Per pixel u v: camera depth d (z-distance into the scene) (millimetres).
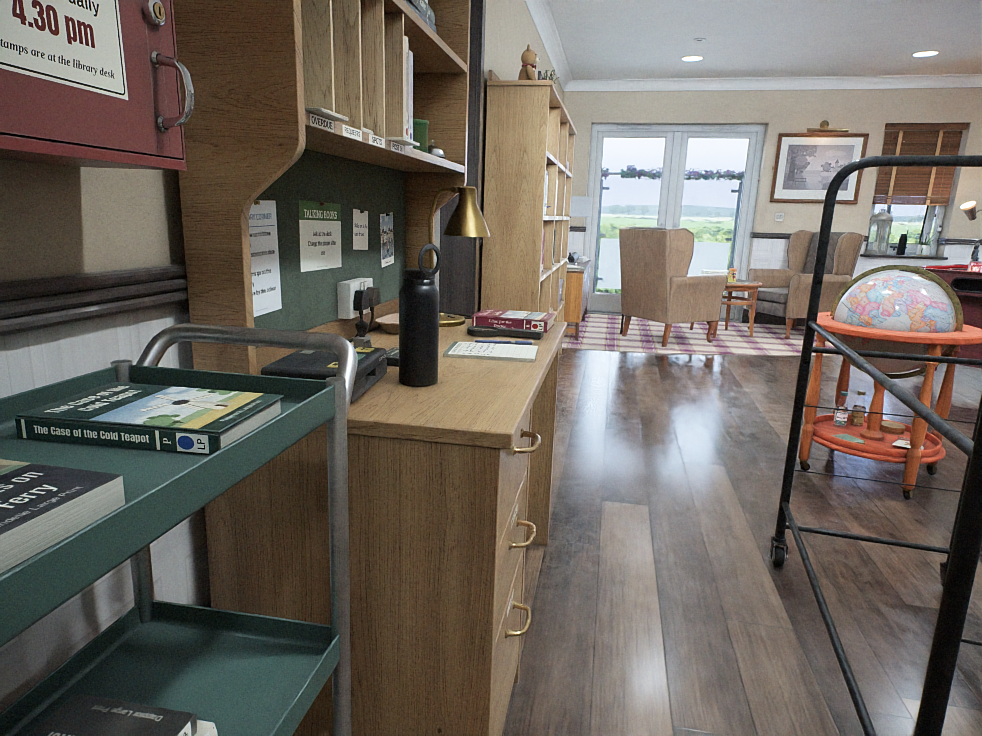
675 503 2546
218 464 554
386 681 1129
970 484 847
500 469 1014
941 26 4796
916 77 6348
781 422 3636
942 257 6670
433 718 1127
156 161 769
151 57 749
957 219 6604
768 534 2322
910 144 6574
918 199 6658
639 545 2208
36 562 384
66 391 759
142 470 586
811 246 6659
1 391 764
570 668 1598
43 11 612
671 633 1747
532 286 3282
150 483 560
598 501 2538
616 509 2474
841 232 6371
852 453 2712
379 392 1172
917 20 4666
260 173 969
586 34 5206
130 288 920
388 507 1053
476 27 2947
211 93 956
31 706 750
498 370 1369
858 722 1467
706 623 1797
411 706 1130
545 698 1497
